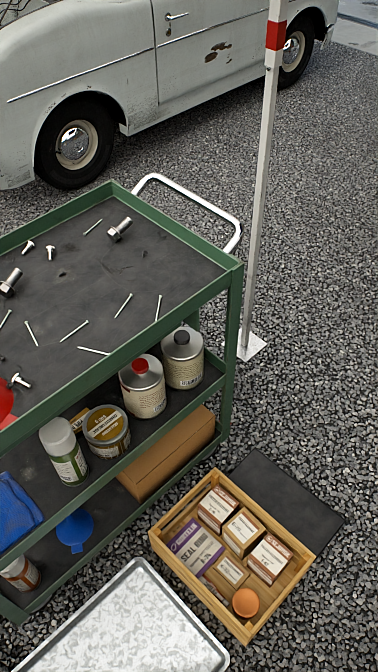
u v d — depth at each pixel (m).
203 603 1.357
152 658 1.268
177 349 1.166
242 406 1.770
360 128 3.060
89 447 1.158
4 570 1.085
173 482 1.409
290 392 1.804
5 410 0.804
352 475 1.598
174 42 2.461
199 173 2.744
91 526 1.340
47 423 0.973
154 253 1.059
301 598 1.367
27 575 1.167
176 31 2.431
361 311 2.056
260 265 2.249
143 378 1.113
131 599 1.361
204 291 0.938
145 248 1.070
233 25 2.672
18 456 1.144
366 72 3.628
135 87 2.454
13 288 0.965
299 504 1.504
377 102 3.306
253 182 2.676
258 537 1.371
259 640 1.301
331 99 3.335
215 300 2.109
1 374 0.859
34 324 0.933
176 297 0.974
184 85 2.672
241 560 1.416
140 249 1.068
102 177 2.729
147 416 1.189
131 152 2.900
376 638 1.294
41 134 2.299
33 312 0.953
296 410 1.754
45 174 2.439
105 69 2.276
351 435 1.689
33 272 1.026
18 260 1.052
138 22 2.257
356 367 1.873
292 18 2.962
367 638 1.295
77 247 1.076
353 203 2.549
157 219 1.115
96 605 1.348
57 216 1.117
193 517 1.501
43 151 2.353
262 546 1.338
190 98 2.790
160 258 1.049
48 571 1.269
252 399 1.794
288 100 3.327
